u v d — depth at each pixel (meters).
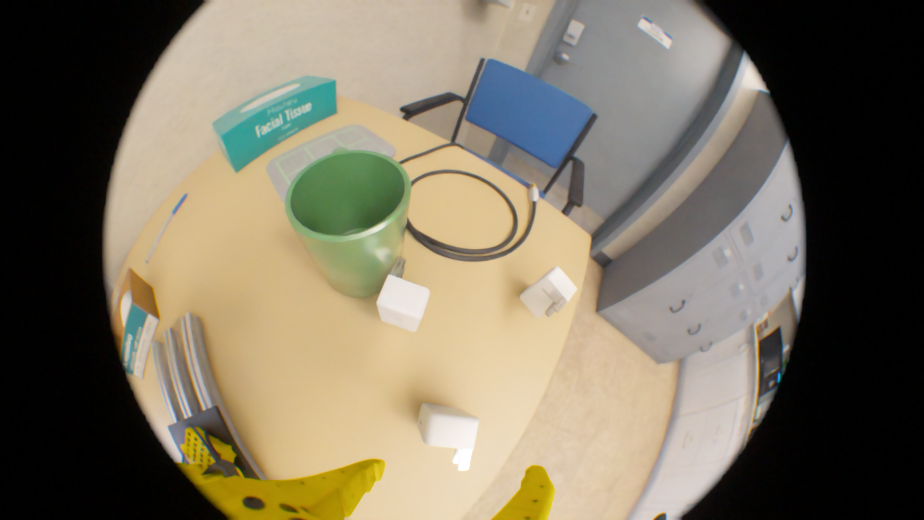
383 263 0.143
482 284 0.216
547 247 0.267
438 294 0.199
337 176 0.148
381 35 0.377
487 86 0.657
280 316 0.147
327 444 0.103
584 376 0.900
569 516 0.376
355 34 0.320
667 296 0.739
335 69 0.366
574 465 0.602
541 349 0.191
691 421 0.495
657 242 0.867
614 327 1.111
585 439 0.694
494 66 0.593
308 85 0.247
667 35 0.278
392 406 0.137
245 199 0.192
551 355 0.190
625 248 1.170
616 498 0.395
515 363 0.179
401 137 0.323
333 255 0.110
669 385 0.927
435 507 0.088
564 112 0.598
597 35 0.568
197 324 0.098
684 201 0.719
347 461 0.099
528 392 0.165
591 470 0.574
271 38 0.165
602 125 0.930
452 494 0.099
